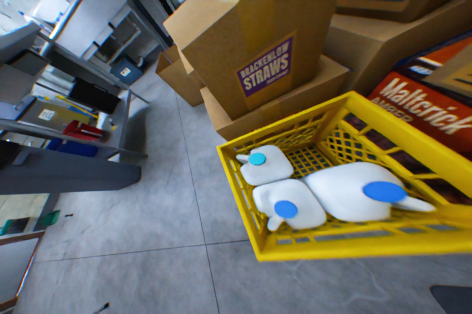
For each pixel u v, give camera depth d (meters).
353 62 0.263
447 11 0.182
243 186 0.316
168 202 0.863
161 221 0.829
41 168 0.647
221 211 0.669
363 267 0.394
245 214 0.221
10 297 1.299
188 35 0.172
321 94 0.303
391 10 0.203
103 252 0.977
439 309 0.317
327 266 0.428
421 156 0.168
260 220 0.292
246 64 0.206
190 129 1.052
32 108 1.681
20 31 0.786
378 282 0.371
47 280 1.192
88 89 1.181
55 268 1.206
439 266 0.338
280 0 0.147
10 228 1.453
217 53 0.180
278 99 0.301
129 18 1.672
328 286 0.411
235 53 0.186
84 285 0.936
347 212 0.215
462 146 0.195
